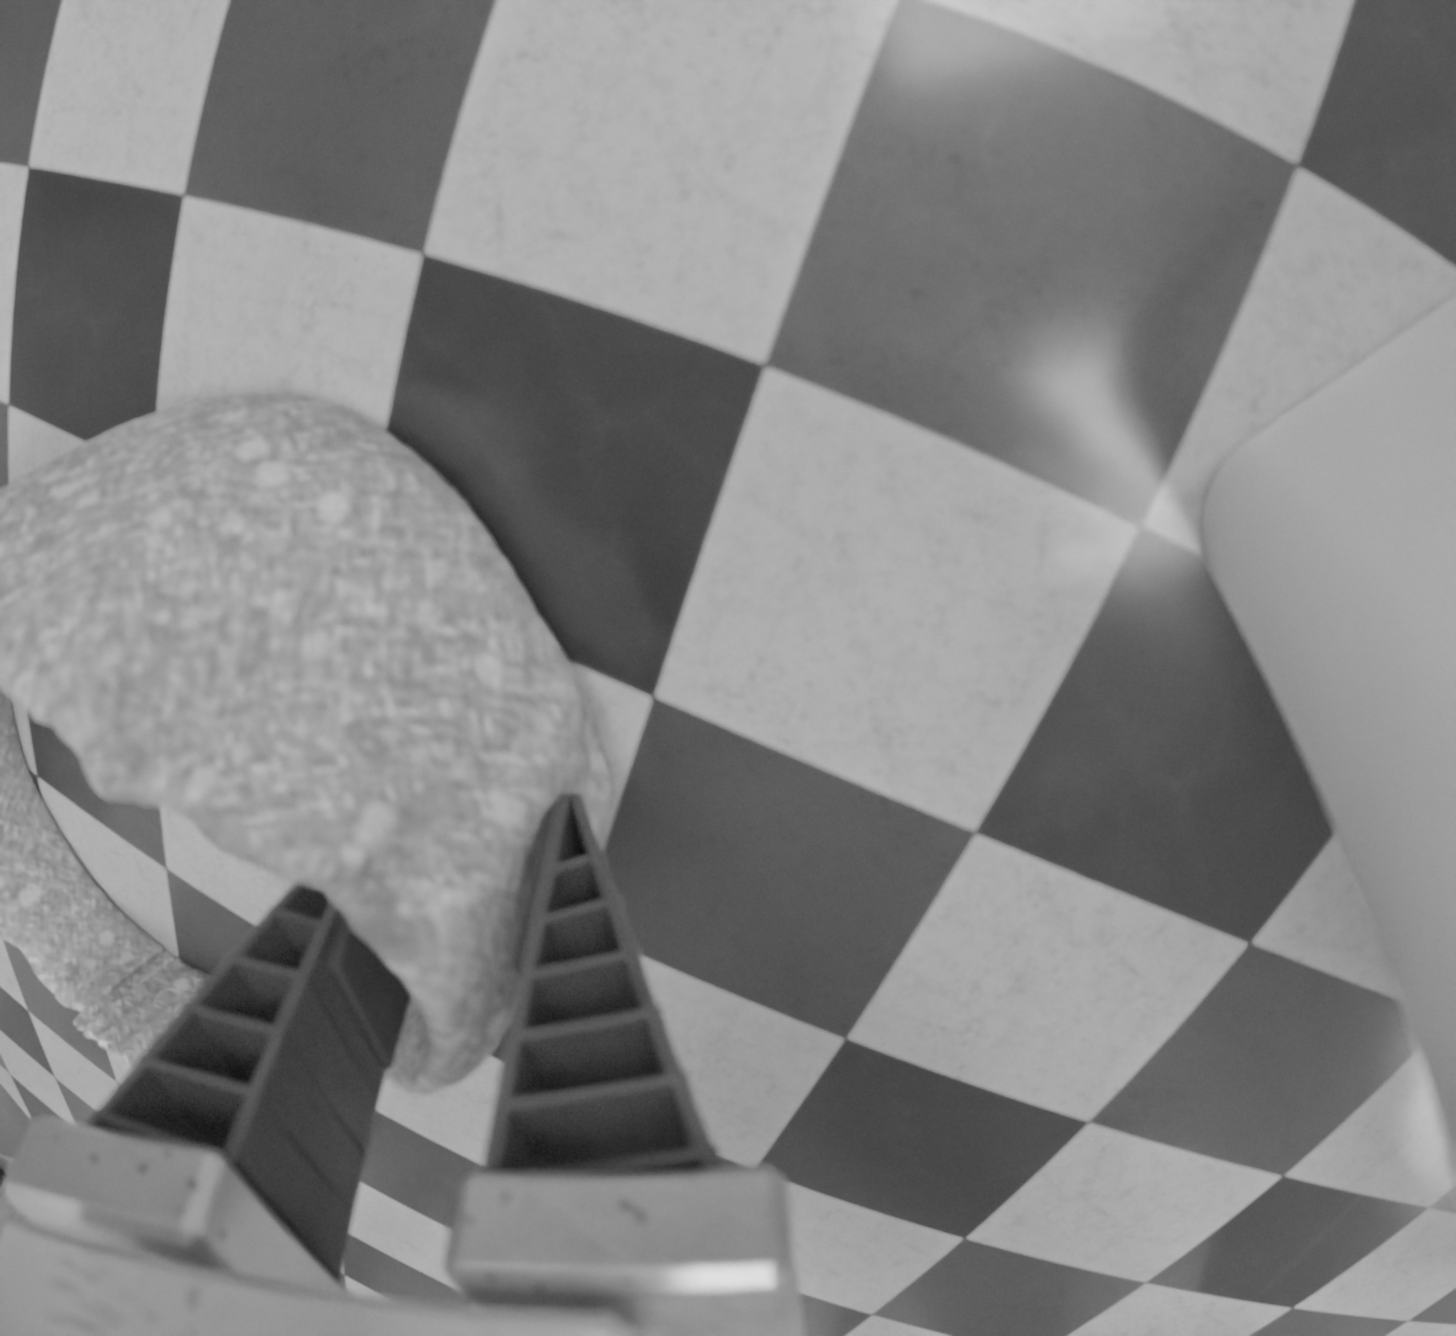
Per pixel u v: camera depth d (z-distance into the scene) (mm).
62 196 132
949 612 129
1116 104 94
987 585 126
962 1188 182
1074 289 106
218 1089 87
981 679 132
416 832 115
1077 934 146
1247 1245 174
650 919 166
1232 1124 158
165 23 113
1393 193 88
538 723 134
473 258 122
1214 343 104
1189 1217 173
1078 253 104
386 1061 117
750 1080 180
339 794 110
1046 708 131
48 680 90
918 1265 200
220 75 116
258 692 111
